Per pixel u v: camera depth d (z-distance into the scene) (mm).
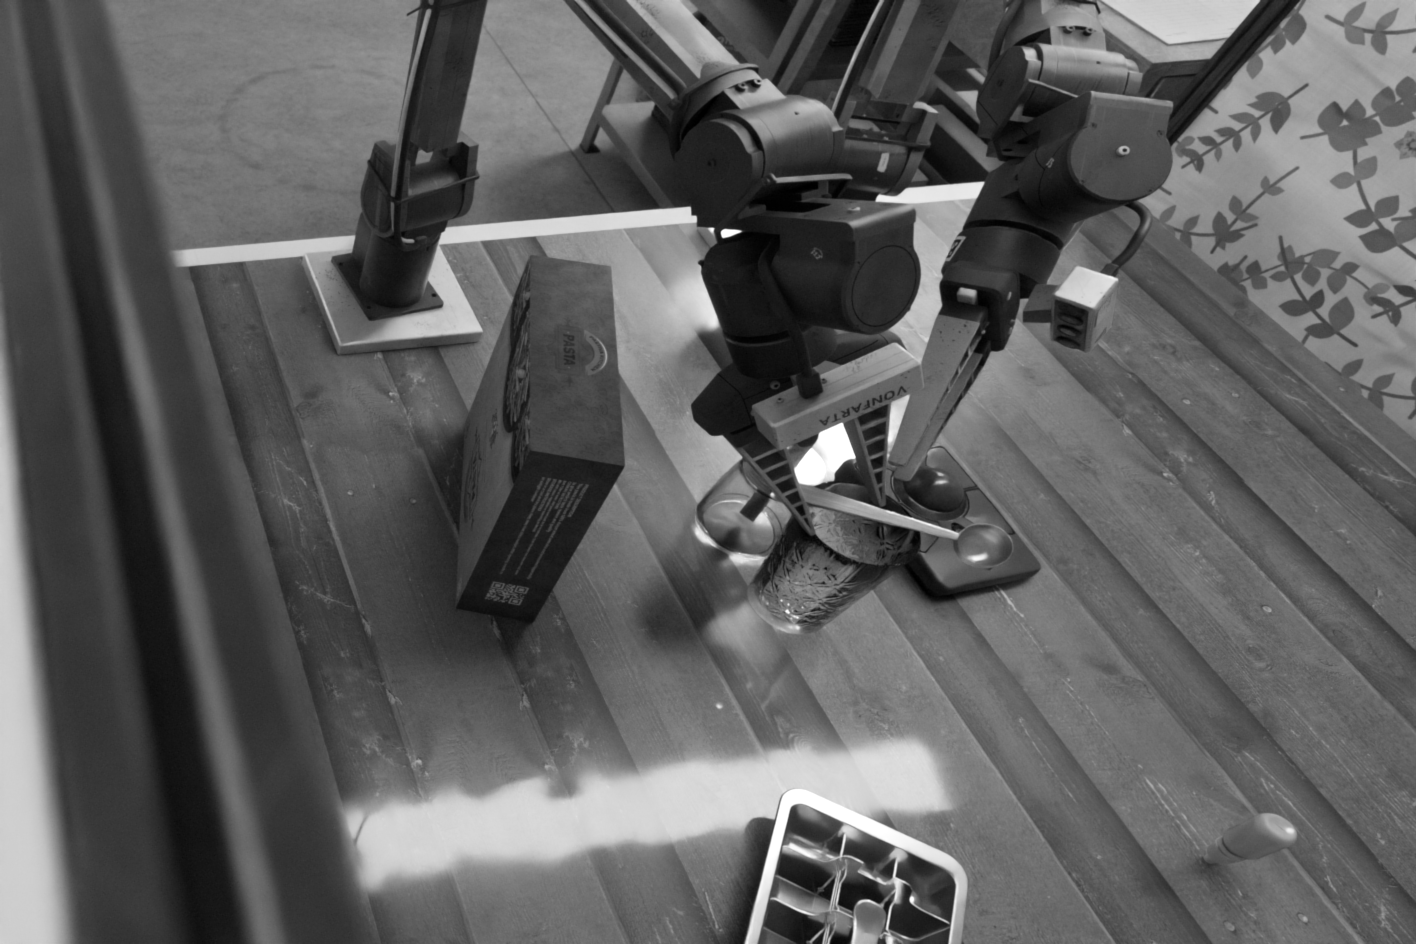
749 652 897
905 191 1290
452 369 1102
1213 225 1192
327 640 906
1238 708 865
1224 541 967
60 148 141
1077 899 772
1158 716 860
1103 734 851
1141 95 1477
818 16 1987
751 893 775
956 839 799
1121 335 1131
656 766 835
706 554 959
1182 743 846
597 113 2731
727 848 795
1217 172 1183
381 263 1096
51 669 88
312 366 1106
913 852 765
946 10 1000
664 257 1211
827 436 1045
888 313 654
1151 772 831
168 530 98
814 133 672
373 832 804
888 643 902
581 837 801
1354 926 760
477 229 1247
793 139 668
